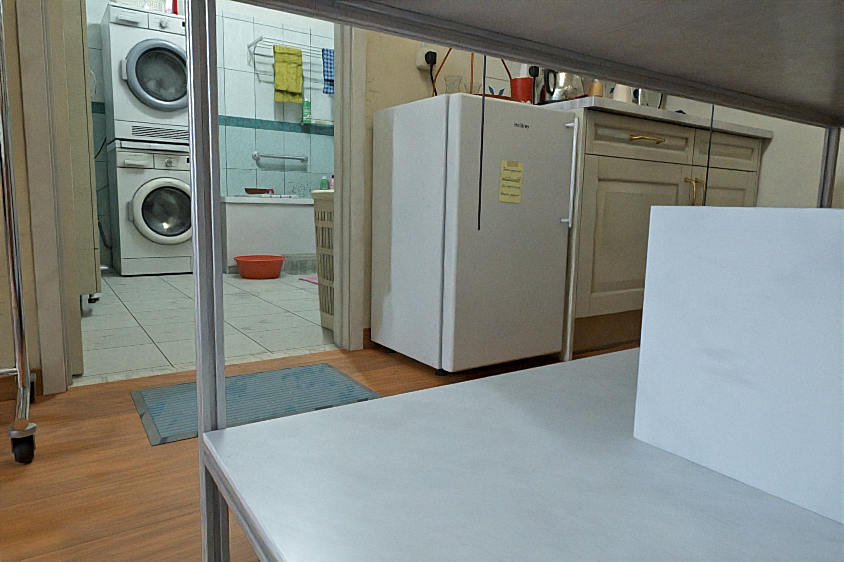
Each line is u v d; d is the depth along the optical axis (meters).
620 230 2.026
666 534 0.539
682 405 0.700
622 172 1.990
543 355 2.039
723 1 0.777
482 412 0.846
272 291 3.340
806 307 0.578
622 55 1.062
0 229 1.426
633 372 1.071
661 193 2.142
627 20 0.865
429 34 0.867
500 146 1.658
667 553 0.509
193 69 0.688
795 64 1.098
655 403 0.732
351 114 1.931
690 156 2.218
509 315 1.764
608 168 1.943
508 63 2.302
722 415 0.658
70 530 0.905
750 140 2.467
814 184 2.382
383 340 1.976
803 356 0.583
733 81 1.254
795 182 2.442
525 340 1.820
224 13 4.476
